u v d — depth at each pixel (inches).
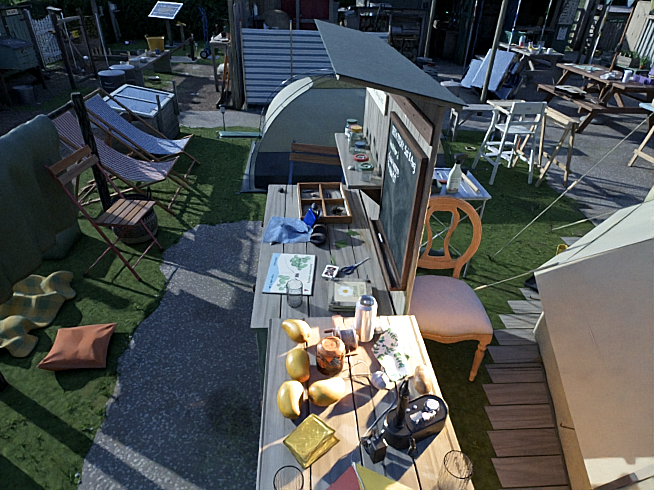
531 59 342.98
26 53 258.89
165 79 339.47
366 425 44.43
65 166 106.99
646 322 69.40
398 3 413.03
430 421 42.69
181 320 107.24
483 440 81.83
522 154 195.85
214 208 158.18
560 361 74.68
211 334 103.43
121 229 132.02
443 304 87.37
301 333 52.46
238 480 73.99
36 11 373.69
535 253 138.72
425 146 51.12
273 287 70.54
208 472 75.00
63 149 204.05
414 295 90.19
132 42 499.80
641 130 260.15
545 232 150.55
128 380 91.18
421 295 89.96
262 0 356.54
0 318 103.70
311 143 167.81
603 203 171.90
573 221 158.14
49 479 73.15
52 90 298.64
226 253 133.26
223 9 510.45
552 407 88.43
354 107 168.43
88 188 166.71
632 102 321.58
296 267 75.55
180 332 103.69
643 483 52.97
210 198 165.01
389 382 49.23
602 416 62.45
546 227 153.64
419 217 53.85
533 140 178.01
